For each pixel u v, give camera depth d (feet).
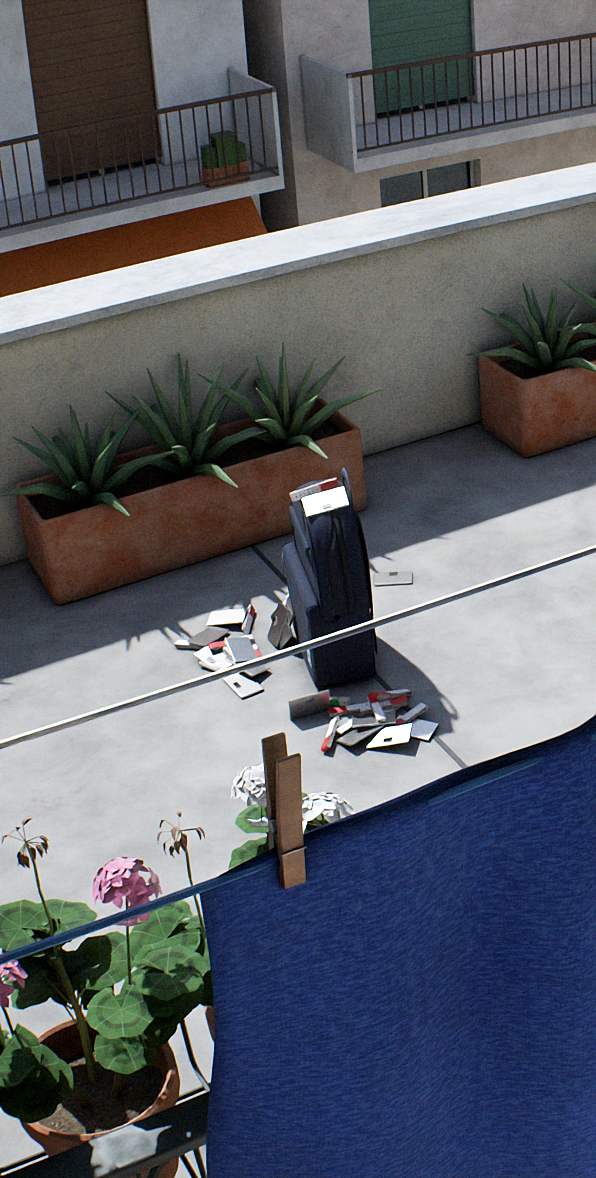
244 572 13.181
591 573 13.103
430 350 15.036
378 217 14.759
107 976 4.237
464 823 2.270
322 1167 2.339
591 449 15.129
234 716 11.354
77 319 12.774
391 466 14.880
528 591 12.866
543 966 2.406
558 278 15.579
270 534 13.630
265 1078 2.240
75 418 13.012
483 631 12.346
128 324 13.164
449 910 2.332
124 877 3.853
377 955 2.222
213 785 10.632
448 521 13.922
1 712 11.366
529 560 13.305
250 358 13.964
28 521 12.739
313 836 2.083
